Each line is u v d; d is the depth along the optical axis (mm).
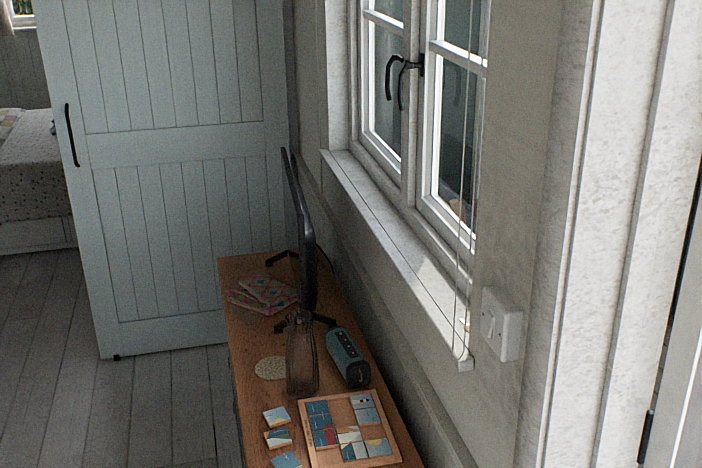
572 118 777
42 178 3858
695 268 862
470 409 1257
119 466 2468
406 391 1643
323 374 1709
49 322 3360
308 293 1819
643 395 961
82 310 3458
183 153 2766
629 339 897
